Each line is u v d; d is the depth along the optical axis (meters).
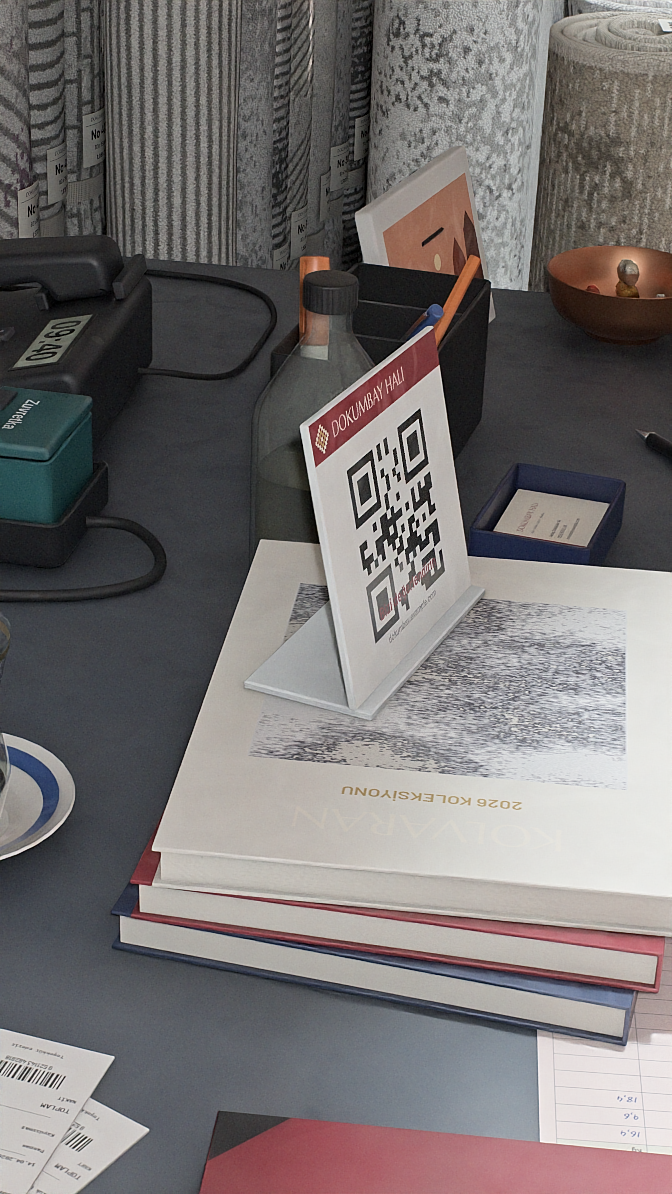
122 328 1.329
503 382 1.429
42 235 2.287
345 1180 0.719
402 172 2.001
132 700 1.036
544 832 0.842
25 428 1.148
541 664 0.964
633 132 1.590
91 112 2.389
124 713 1.025
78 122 2.378
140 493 1.250
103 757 0.989
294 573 1.038
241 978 0.845
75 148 2.391
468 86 1.949
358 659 0.915
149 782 0.971
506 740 0.904
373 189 2.044
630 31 1.647
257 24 2.151
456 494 1.005
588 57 1.582
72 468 1.171
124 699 1.037
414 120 1.972
